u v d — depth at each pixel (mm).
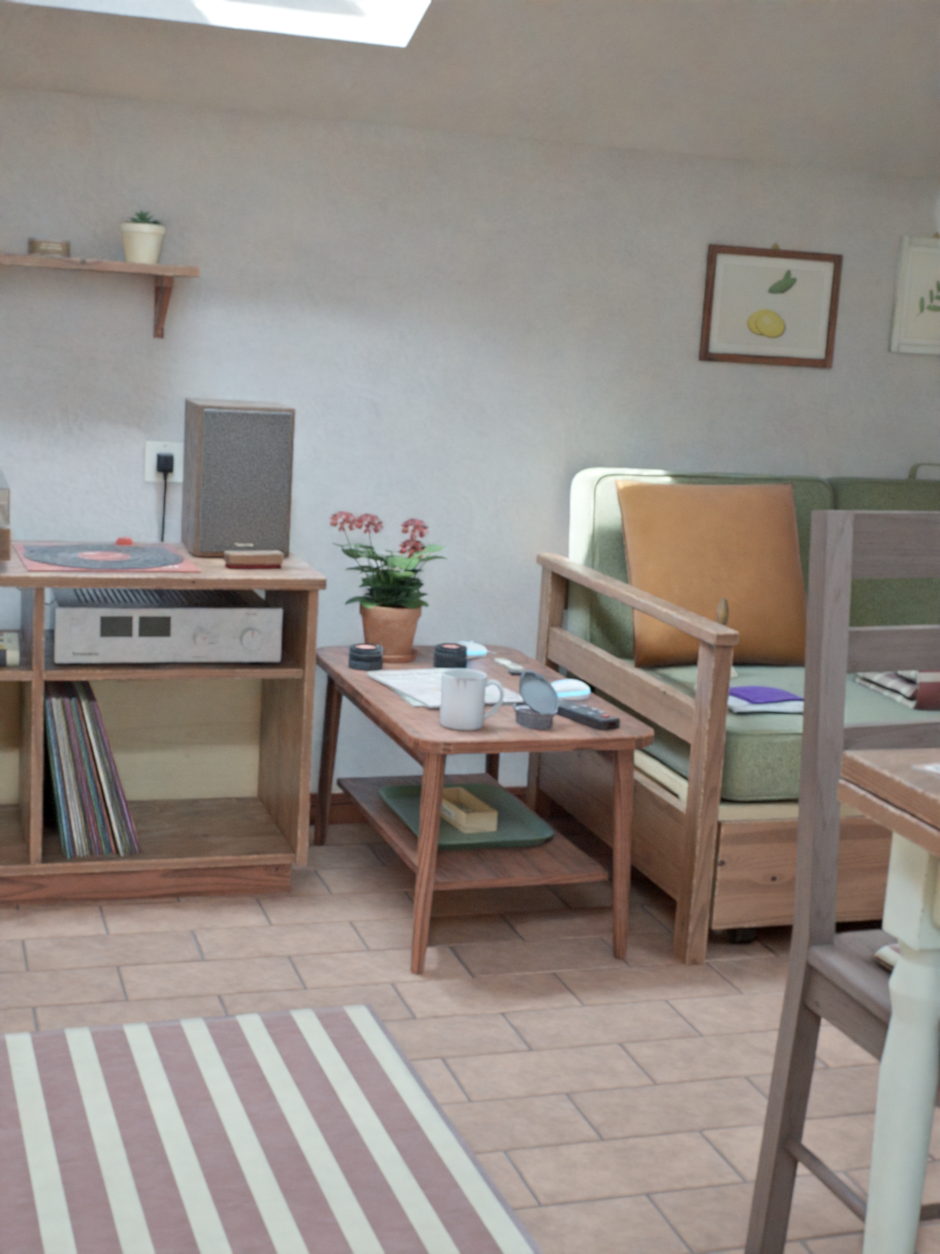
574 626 3696
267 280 3495
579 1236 2134
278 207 3473
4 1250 2013
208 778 3595
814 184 3834
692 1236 2151
